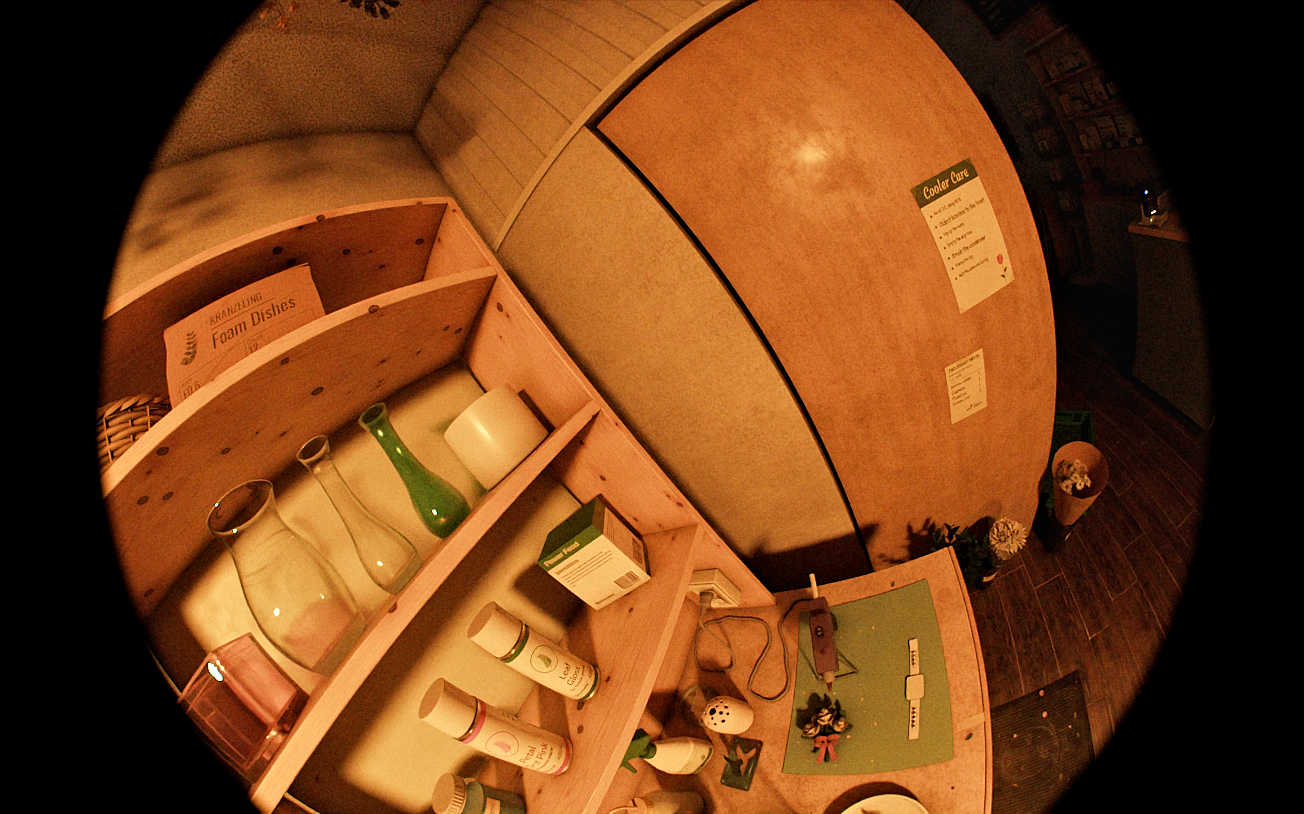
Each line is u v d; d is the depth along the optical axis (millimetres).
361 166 351
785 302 545
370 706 112
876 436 601
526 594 403
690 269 565
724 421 725
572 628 412
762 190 445
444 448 409
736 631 554
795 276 510
